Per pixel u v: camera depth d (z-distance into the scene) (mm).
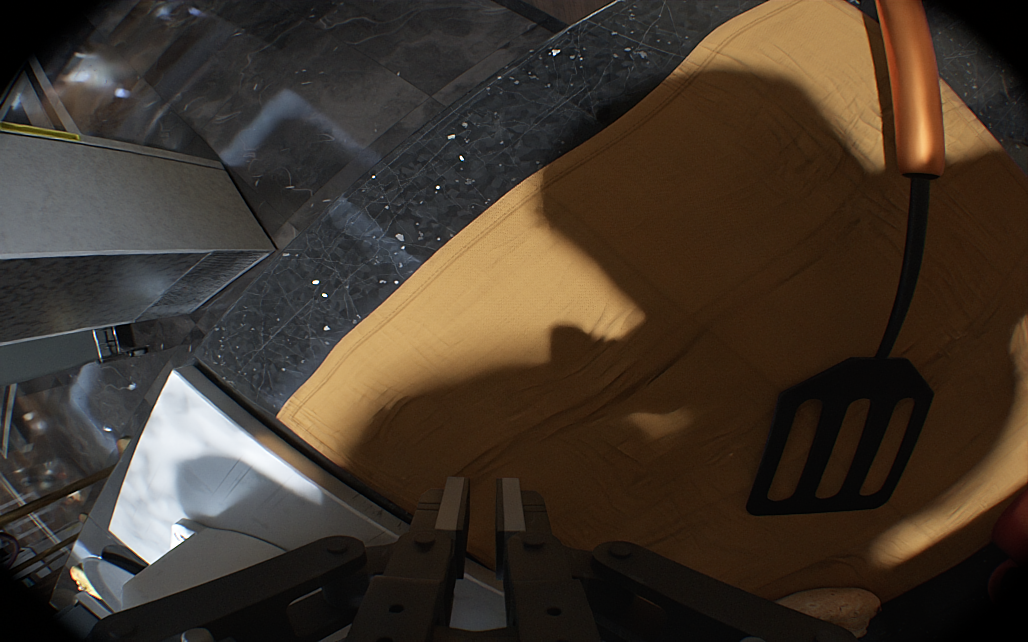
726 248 168
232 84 1097
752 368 177
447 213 185
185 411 220
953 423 163
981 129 128
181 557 209
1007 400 154
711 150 159
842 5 126
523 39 937
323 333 209
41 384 1673
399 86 1022
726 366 179
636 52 154
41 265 550
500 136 173
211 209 1007
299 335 212
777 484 186
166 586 180
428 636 51
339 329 207
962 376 157
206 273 1057
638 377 186
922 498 173
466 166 179
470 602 218
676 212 168
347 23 992
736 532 196
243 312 216
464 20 944
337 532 220
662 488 197
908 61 101
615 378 188
